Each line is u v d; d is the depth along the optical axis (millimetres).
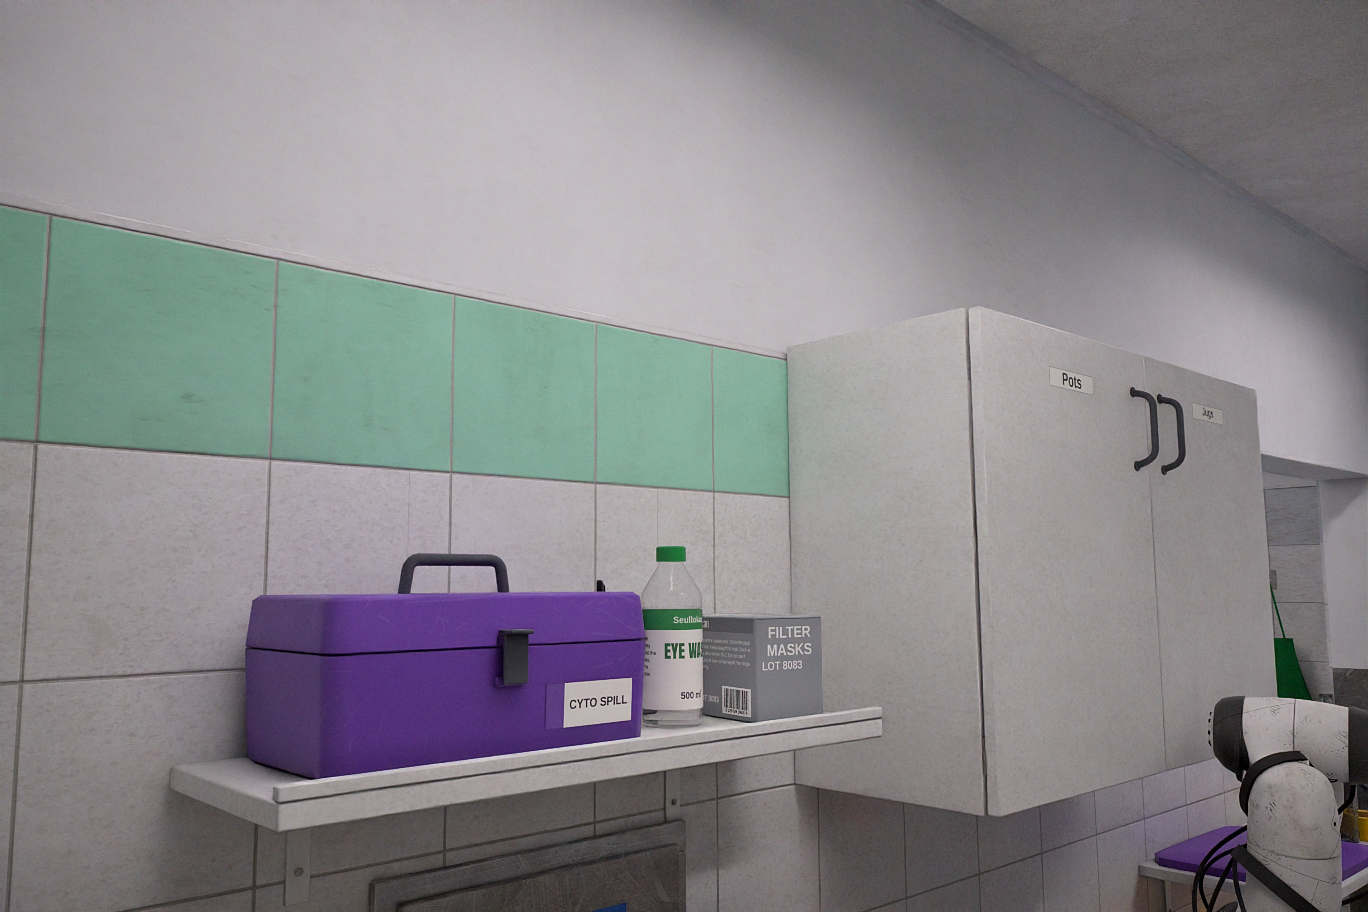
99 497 950
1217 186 2774
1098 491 1511
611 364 1355
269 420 1057
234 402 1036
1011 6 1942
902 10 1880
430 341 1185
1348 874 2043
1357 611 3425
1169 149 2550
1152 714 1560
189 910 969
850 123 1750
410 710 905
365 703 878
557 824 1240
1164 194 2551
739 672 1248
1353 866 2065
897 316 1789
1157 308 2469
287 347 1076
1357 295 3496
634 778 1321
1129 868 2130
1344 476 3409
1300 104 2350
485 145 1268
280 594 1049
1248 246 2886
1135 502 1584
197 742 986
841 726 1221
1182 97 2312
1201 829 2361
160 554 979
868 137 1779
